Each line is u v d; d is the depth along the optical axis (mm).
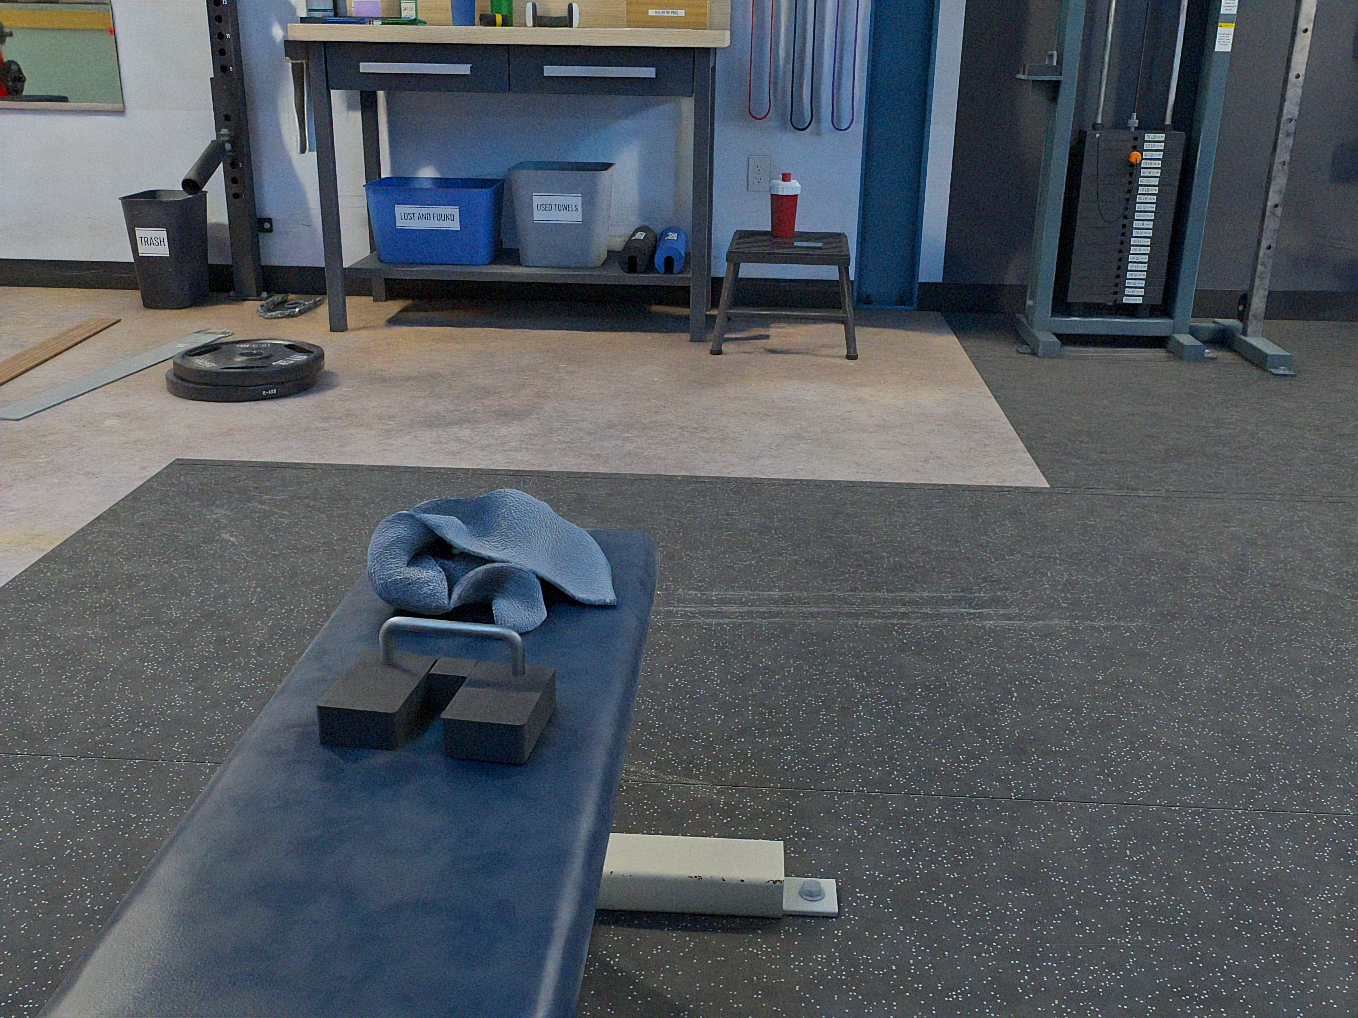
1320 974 1383
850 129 4447
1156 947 1420
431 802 874
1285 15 4248
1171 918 1466
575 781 905
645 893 1451
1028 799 1690
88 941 1404
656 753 1782
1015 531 2597
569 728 972
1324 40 4266
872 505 2727
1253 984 1367
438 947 739
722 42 3774
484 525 1201
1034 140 4423
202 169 4207
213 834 839
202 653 2045
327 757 926
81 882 1500
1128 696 1956
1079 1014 1321
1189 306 4065
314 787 890
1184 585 2354
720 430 3221
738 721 1868
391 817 856
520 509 1201
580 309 4576
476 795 883
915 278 4602
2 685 1939
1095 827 1632
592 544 1248
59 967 1365
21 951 1388
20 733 1810
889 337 4227
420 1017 688
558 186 4131
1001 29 4313
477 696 946
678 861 1467
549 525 1221
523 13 4347
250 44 4473
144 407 3338
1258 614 2241
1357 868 1560
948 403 3485
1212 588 2343
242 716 1862
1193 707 1927
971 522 2641
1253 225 4473
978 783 1723
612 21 4338
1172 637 2150
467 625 972
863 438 3175
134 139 4605
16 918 1439
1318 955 1412
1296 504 2770
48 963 1371
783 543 2518
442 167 4572
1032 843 1598
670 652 2071
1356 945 1428
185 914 764
